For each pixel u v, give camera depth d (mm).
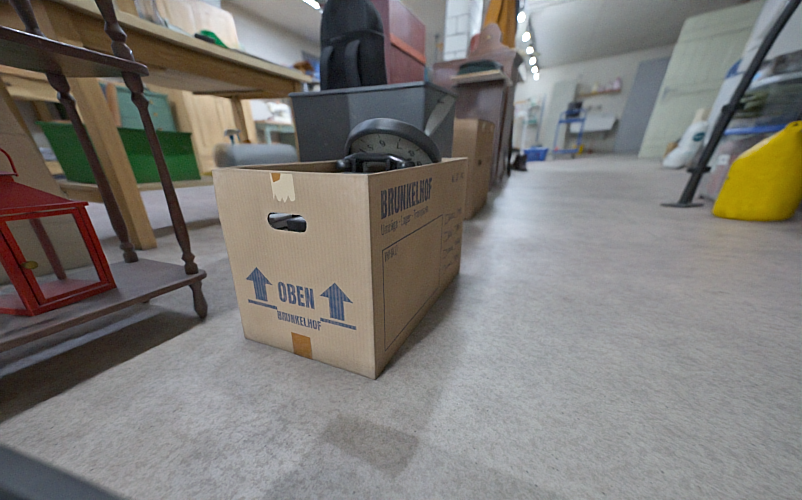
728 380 617
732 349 702
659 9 6161
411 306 711
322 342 623
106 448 497
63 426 540
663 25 7050
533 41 6857
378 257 531
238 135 2119
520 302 883
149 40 1333
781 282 1006
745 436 512
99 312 630
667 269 1102
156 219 1930
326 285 571
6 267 585
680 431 511
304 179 516
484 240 1456
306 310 614
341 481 427
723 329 770
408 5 5083
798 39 2979
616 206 2120
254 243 620
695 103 5943
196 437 500
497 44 3031
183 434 506
